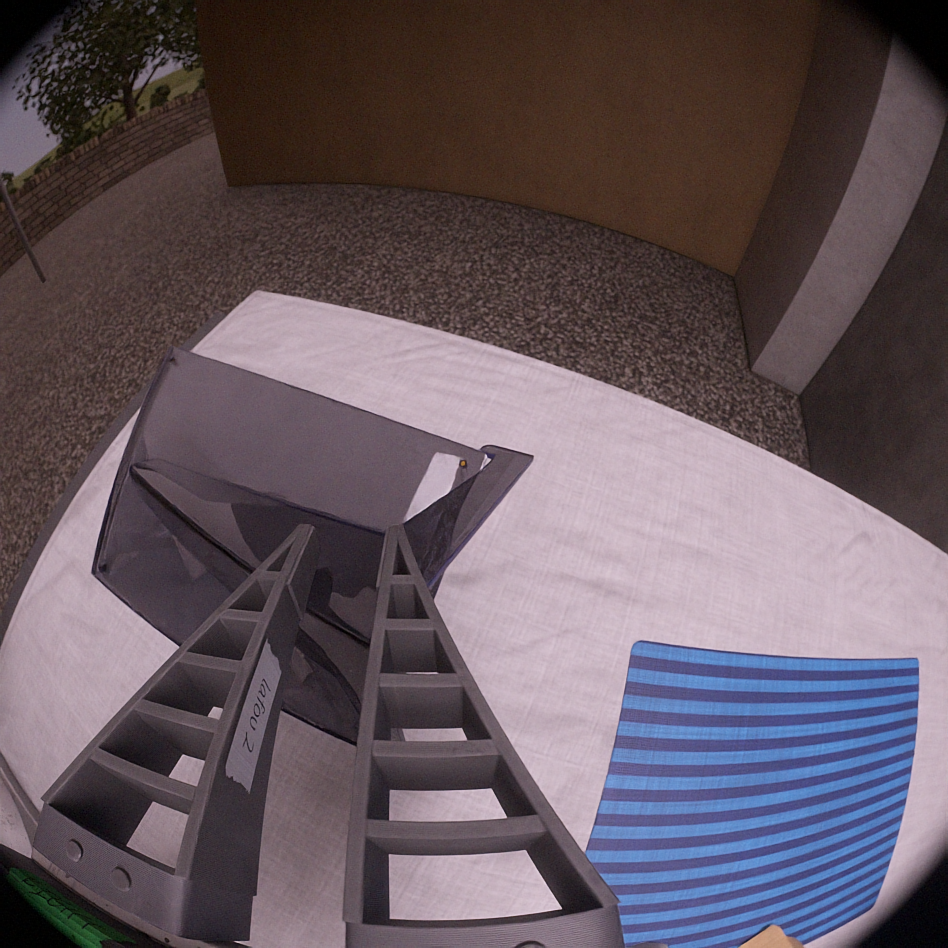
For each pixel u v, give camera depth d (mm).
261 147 2678
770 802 172
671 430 348
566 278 2021
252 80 2052
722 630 251
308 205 2604
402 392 359
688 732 212
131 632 230
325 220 2413
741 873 141
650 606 263
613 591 270
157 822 153
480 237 2243
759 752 196
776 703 215
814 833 144
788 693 218
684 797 186
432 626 88
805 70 860
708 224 2070
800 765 183
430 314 1796
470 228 2312
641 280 2082
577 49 1454
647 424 351
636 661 242
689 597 266
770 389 1670
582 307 1879
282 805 182
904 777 141
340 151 2588
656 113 1627
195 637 77
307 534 119
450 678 75
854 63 437
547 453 330
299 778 194
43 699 178
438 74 1862
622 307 1907
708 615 258
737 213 1900
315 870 158
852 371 1187
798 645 239
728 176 1735
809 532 294
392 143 2430
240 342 398
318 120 2363
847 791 157
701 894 138
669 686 231
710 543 289
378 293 1887
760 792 178
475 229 2305
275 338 400
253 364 379
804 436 1520
